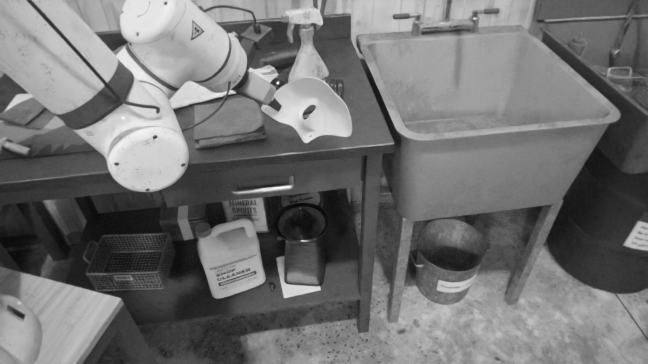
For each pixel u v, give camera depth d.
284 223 1.462
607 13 1.535
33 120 1.136
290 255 1.461
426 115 1.671
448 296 1.708
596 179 1.589
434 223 1.770
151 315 1.460
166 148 0.559
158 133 0.545
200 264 1.618
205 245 1.361
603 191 1.583
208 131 1.067
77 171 0.994
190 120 1.142
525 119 1.556
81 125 0.508
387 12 1.543
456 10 1.575
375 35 1.510
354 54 1.414
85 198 1.709
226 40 0.709
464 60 1.560
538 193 1.313
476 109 1.689
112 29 1.420
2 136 1.094
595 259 1.725
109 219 1.789
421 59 1.534
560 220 1.855
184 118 1.150
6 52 0.428
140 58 0.642
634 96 1.531
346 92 1.239
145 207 1.950
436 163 1.155
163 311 1.472
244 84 0.805
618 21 1.546
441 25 1.491
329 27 1.471
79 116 0.498
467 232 1.764
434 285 1.685
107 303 0.723
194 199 1.108
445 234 1.817
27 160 1.026
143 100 0.543
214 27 0.684
